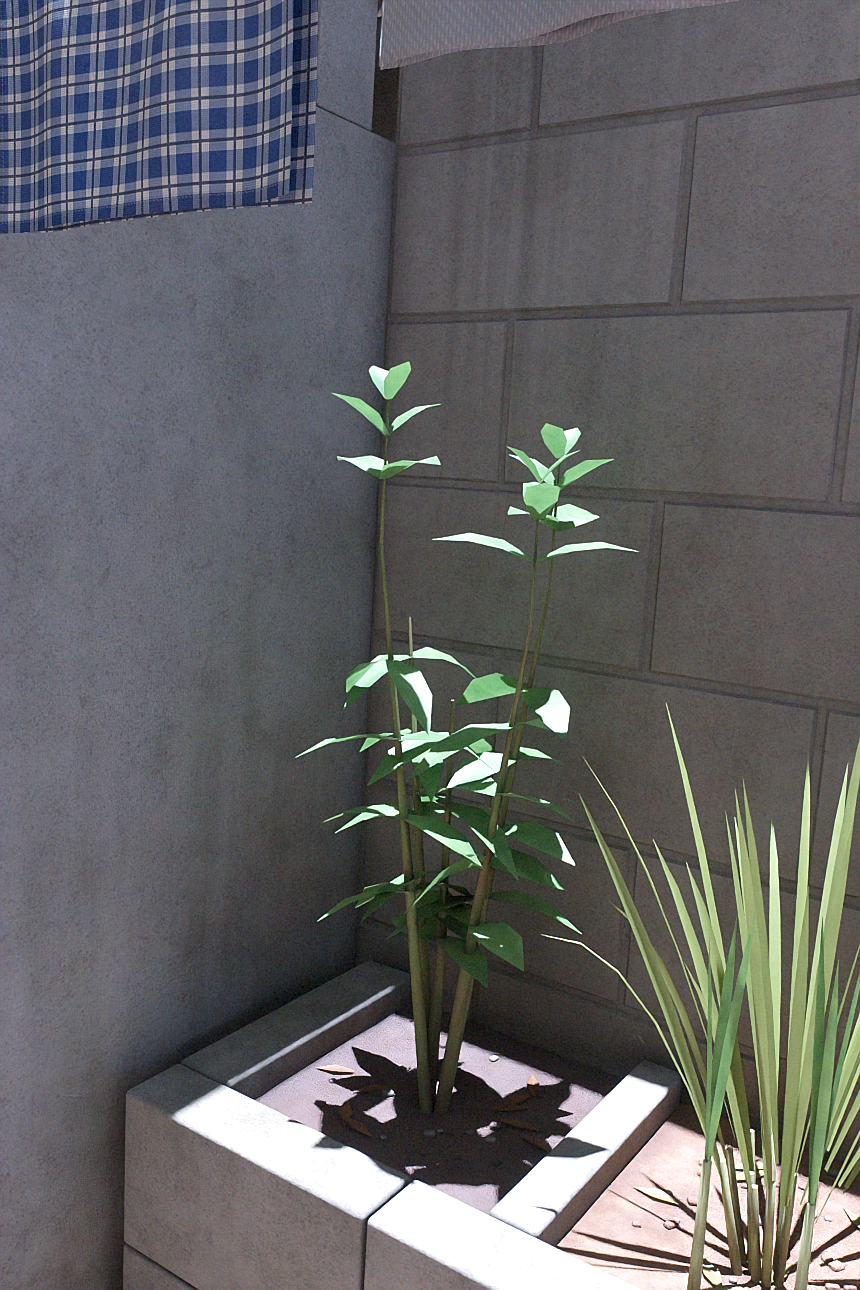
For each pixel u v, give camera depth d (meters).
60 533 1.224
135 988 1.412
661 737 1.461
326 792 1.685
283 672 1.565
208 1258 1.302
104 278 1.226
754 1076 1.434
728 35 1.324
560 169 1.464
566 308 1.481
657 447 1.425
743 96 1.321
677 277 1.393
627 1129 1.340
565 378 1.488
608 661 1.493
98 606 1.281
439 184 1.571
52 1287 1.365
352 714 1.712
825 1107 0.987
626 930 1.524
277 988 1.652
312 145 0.800
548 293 1.491
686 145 1.370
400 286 1.625
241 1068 1.425
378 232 1.605
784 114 1.296
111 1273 1.446
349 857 1.757
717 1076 1.064
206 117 0.830
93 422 1.240
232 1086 1.394
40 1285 1.349
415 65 1.574
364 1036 1.606
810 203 1.289
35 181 0.955
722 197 1.346
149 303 1.281
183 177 0.846
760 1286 1.148
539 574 1.541
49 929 1.286
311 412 1.539
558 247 1.476
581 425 1.481
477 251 1.547
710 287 1.365
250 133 0.816
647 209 1.402
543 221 1.485
